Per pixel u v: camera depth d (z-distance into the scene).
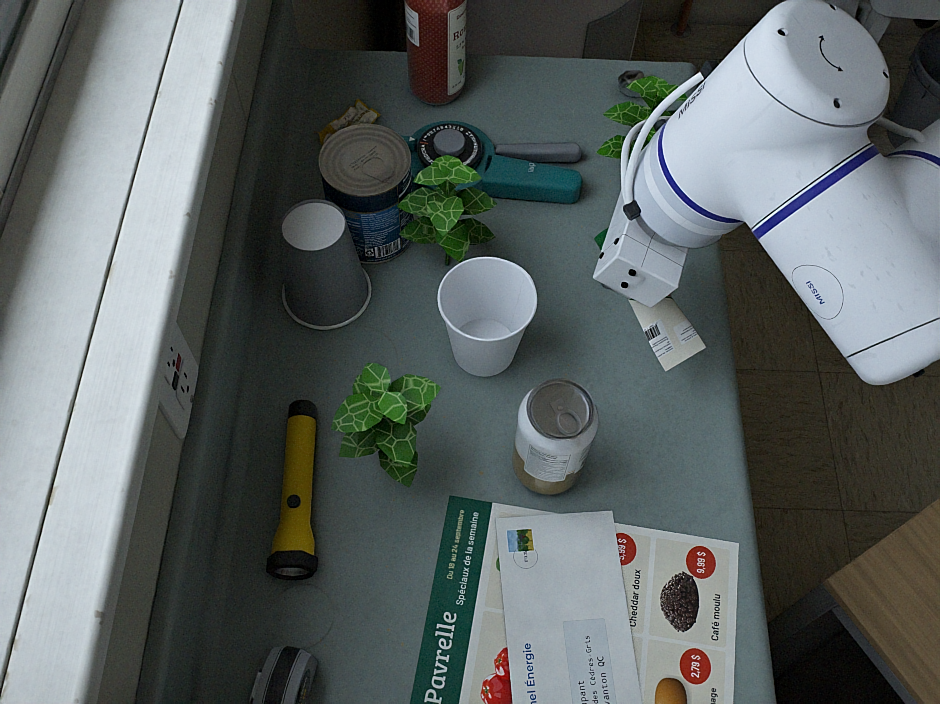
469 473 0.839
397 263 0.950
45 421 0.528
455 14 0.944
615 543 0.807
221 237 0.852
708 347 0.909
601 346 0.907
